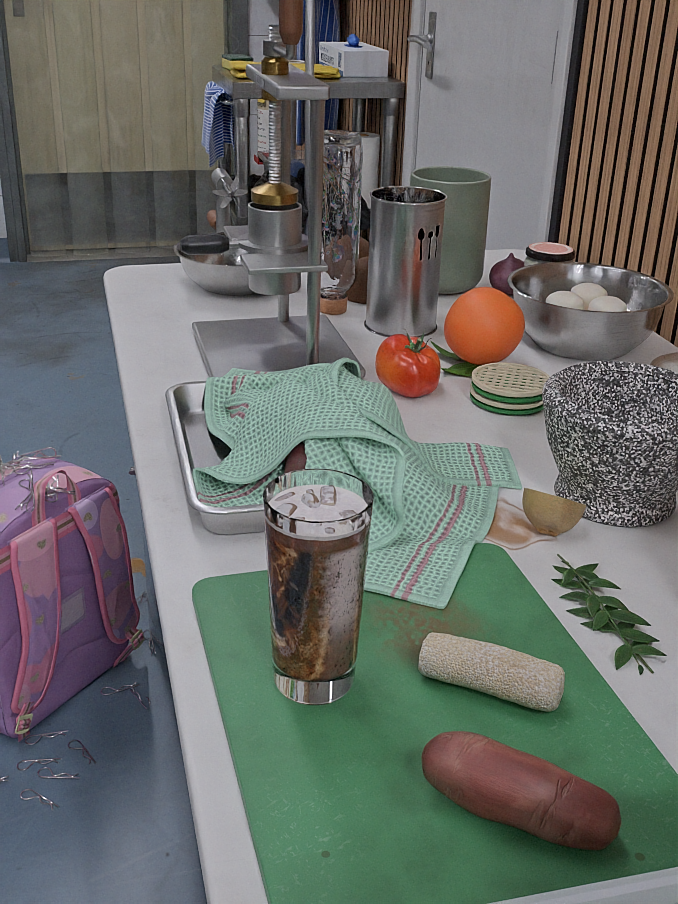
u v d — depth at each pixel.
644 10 1.554
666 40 1.505
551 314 1.310
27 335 3.432
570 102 1.796
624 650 0.796
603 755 0.682
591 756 0.681
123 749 1.718
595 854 0.608
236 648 0.772
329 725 0.700
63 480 1.686
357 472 0.941
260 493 0.994
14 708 1.660
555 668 0.708
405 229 1.345
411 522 0.937
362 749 0.681
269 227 1.228
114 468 2.608
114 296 1.536
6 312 3.628
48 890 1.463
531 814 0.600
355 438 0.940
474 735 0.630
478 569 0.879
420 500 0.945
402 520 0.903
